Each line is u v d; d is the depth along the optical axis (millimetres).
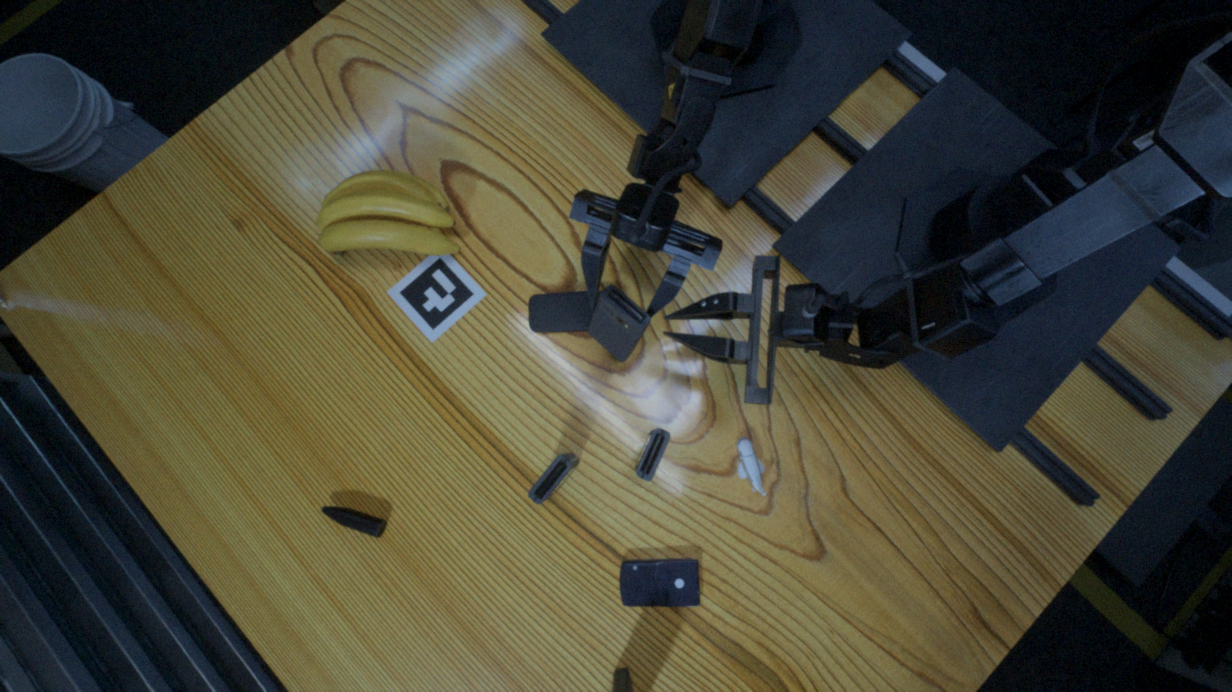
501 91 770
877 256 688
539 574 647
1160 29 395
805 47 747
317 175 750
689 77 432
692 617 635
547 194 739
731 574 644
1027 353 662
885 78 765
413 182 682
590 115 761
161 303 718
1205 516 1466
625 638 632
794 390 684
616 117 760
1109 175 343
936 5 1836
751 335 524
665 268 717
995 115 723
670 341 698
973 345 432
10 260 1708
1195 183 318
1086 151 521
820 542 649
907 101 758
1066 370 658
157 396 694
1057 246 378
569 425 680
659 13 750
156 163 756
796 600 637
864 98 760
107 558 793
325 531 660
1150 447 665
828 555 646
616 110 762
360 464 674
